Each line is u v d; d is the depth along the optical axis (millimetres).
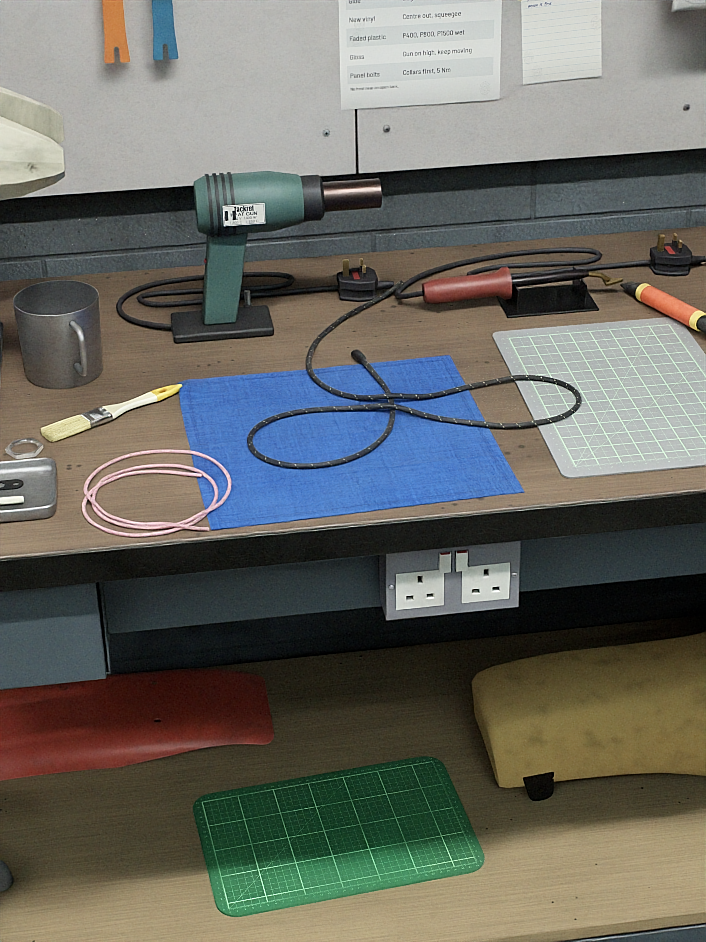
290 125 2265
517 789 2420
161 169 2269
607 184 2413
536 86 2289
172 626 1892
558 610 2770
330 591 1900
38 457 1918
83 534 1780
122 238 2346
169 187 2320
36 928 2211
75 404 2023
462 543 1818
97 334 2056
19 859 2320
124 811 2397
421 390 2034
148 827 2368
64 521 1802
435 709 2576
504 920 2207
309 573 1884
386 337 2160
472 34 2238
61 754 2462
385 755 2488
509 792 2415
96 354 2064
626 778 2436
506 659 2679
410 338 2156
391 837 2337
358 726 2546
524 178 2390
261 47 2208
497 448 1912
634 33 2273
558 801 2397
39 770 2458
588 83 2298
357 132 2284
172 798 2418
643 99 2321
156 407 2013
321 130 2275
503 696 2392
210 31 2188
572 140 2335
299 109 2256
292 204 2089
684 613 2811
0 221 2308
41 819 2386
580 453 1897
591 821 2362
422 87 2264
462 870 2281
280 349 2137
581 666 2424
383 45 2229
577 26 2255
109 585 1853
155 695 2560
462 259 2362
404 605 1869
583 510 1820
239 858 2308
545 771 2373
